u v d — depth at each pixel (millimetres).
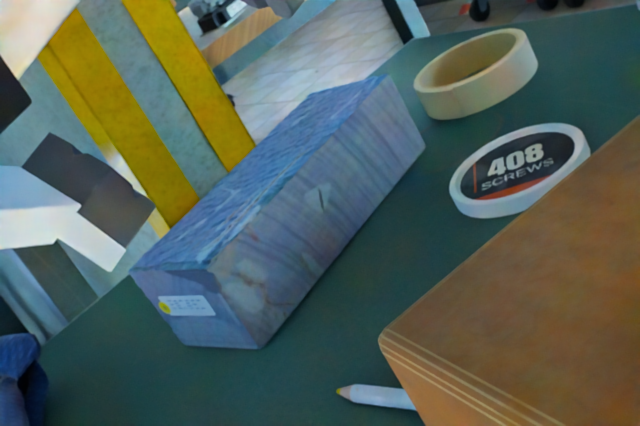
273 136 595
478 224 488
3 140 1057
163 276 494
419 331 138
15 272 1590
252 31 1408
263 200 506
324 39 4485
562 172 472
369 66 3700
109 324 624
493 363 123
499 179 505
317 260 523
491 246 149
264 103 4018
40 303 1609
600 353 114
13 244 134
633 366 109
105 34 778
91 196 143
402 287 471
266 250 495
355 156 556
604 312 120
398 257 501
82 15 765
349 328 462
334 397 417
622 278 125
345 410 404
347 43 4194
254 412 440
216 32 1418
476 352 127
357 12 4630
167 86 814
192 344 527
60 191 146
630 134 158
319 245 526
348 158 551
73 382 572
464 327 133
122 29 787
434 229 508
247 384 465
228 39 1383
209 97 838
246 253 484
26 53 114
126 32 789
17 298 1768
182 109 824
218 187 563
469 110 622
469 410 124
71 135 859
